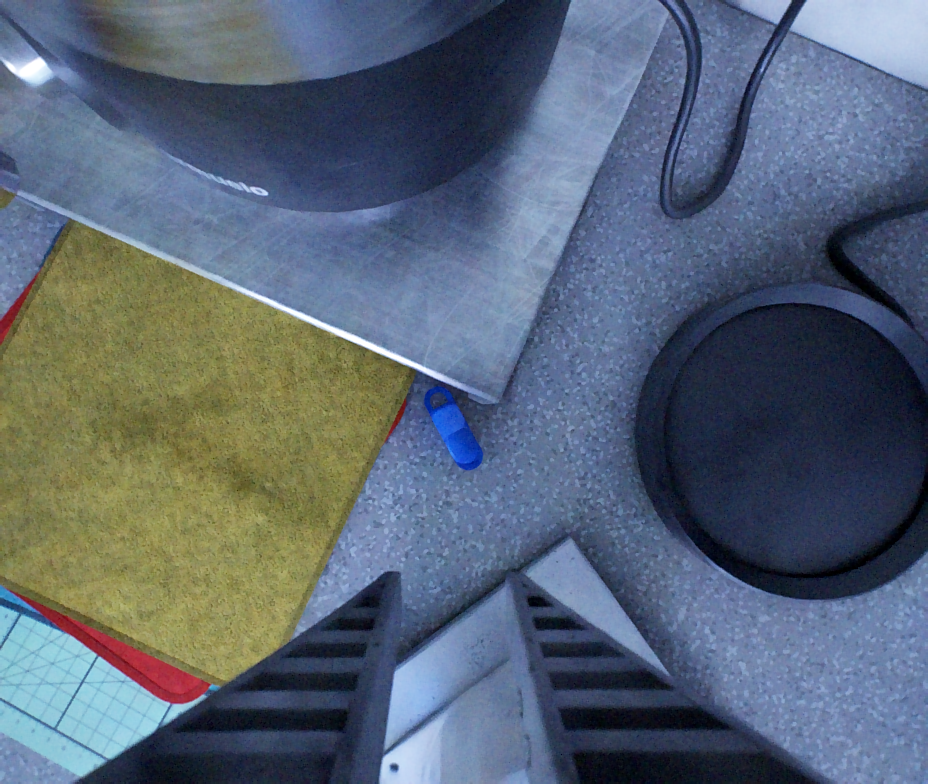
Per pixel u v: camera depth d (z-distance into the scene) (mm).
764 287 284
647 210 308
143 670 279
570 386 300
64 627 279
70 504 281
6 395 287
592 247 306
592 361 302
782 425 286
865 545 282
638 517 296
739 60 316
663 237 307
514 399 299
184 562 281
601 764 71
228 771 71
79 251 293
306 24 114
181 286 293
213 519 283
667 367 279
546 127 233
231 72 127
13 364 288
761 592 273
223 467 286
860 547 282
